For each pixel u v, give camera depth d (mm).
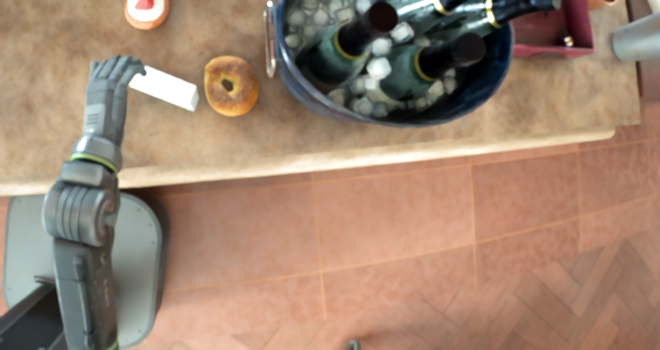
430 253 1488
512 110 881
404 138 803
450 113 603
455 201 1523
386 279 1436
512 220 1599
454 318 1513
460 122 840
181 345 1229
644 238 1871
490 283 1563
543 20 908
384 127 792
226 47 713
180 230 1248
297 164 851
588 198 1735
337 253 1389
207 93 682
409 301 1460
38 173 613
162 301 1220
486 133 858
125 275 970
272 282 1324
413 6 553
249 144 720
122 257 971
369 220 1424
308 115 751
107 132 450
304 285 1353
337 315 1382
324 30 542
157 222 1001
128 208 981
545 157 1659
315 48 544
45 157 618
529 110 895
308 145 749
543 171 1653
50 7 623
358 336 1401
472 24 579
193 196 1263
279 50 529
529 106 896
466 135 843
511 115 879
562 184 1685
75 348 429
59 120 627
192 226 1259
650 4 1237
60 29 629
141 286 981
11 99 601
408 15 563
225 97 683
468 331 1530
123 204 978
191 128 693
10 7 600
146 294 983
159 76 561
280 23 504
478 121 853
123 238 974
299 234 1355
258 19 730
